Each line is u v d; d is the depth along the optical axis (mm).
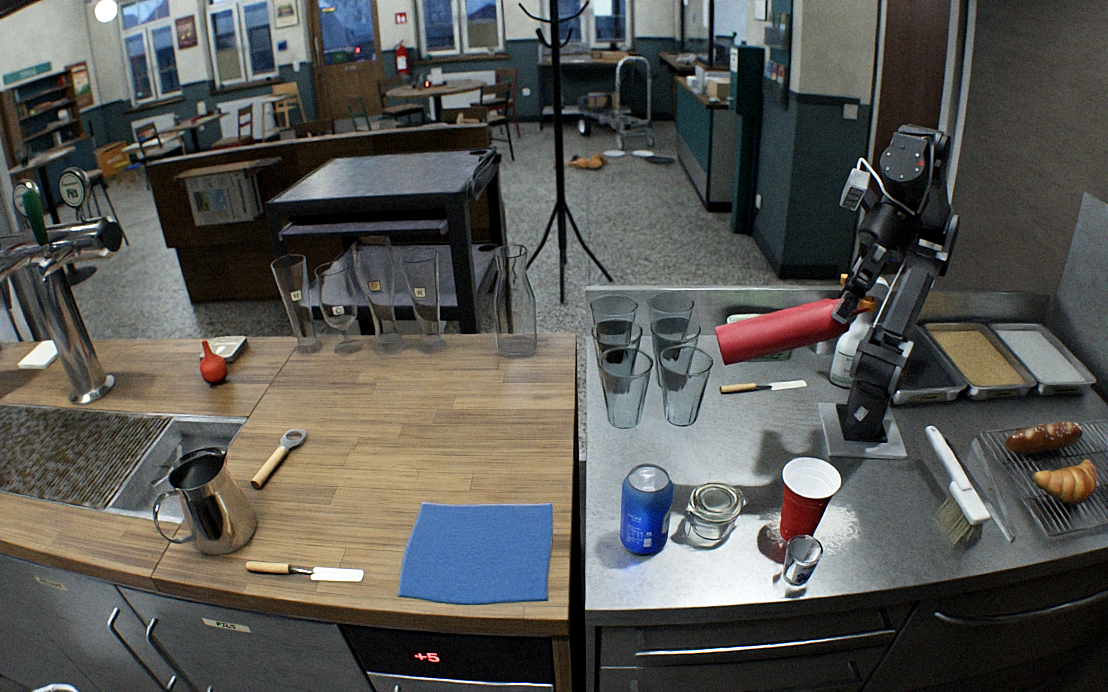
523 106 7871
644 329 1308
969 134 1544
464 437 1050
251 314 3506
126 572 767
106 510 880
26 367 1285
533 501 916
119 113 7829
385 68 7621
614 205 4874
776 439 1011
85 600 874
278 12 7158
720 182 4565
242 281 3601
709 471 955
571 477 958
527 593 768
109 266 4449
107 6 5735
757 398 1112
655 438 1030
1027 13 1153
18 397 1169
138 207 5998
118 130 7974
